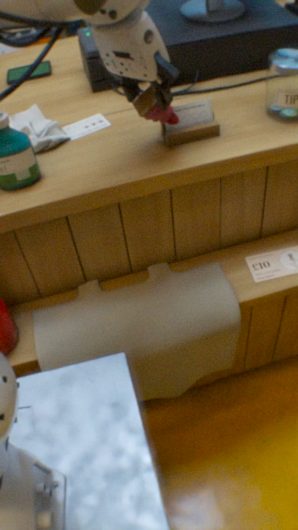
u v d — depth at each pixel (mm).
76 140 882
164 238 941
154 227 912
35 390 761
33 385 768
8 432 388
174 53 924
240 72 1004
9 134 735
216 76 986
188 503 1250
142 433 697
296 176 912
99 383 760
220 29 938
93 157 840
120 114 929
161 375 963
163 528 601
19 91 1046
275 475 1274
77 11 485
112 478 654
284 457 1306
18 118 928
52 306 947
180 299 915
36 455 684
